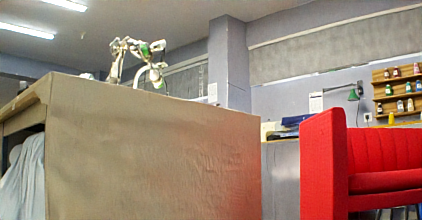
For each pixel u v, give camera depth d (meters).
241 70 4.136
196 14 4.098
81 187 1.267
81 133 1.294
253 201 2.020
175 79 5.122
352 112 3.328
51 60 5.454
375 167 2.099
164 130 1.609
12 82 6.592
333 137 1.497
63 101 1.253
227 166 1.893
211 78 4.102
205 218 1.727
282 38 3.924
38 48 4.864
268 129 3.643
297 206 2.938
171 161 1.617
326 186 1.533
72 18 3.995
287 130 3.240
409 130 2.230
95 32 4.482
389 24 3.069
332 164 1.481
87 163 1.304
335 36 3.480
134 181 1.457
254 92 4.193
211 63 4.135
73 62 5.632
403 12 2.971
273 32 4.008
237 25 4.188
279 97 3.945
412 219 2.727
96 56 5.410
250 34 4.240
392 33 3.046
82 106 1.314
